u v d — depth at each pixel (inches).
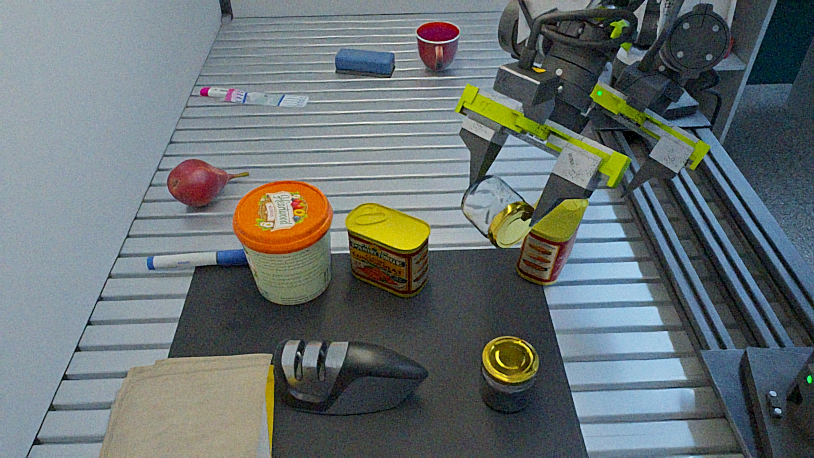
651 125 28.72
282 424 25.19
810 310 28.05
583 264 32.07
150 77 38.13
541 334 28.50
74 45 29.10
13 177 24.13
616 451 24.43
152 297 30.96
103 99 31.84
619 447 24.48
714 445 24.50
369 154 39.62
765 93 115.53
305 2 55.09
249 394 25.46
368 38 52.30
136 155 35.70
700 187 36.76
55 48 27.44
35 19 25.96
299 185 29.76
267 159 39.32
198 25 47.99
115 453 23.87
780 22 102.57
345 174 38.06
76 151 28.98
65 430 25.26
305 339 28.41
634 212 34.42
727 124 87.49
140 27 36.84
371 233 29.00
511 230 25.27
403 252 28.21
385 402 25.39
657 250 31.49
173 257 31.55
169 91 41.30
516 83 21.29
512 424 25.09
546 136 24.09
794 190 93.90
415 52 50.58
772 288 30.36
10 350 23.61
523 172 38.10
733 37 84.65
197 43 47.60
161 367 27.12
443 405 25.78
